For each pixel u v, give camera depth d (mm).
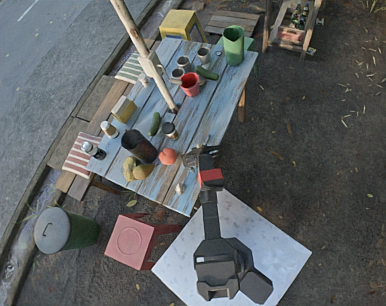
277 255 840
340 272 1323
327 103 1788
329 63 1931
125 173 1077
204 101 1169
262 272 827
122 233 1268
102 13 2844
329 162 1608
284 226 1509
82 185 1432
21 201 1939
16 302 1636
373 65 1836
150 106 1227
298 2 1772
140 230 1255
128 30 709
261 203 1598
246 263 843
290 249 838
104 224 1770
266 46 2026
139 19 2605
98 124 1600
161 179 1048
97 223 1784
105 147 1182
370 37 1957
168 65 1319
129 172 1056
